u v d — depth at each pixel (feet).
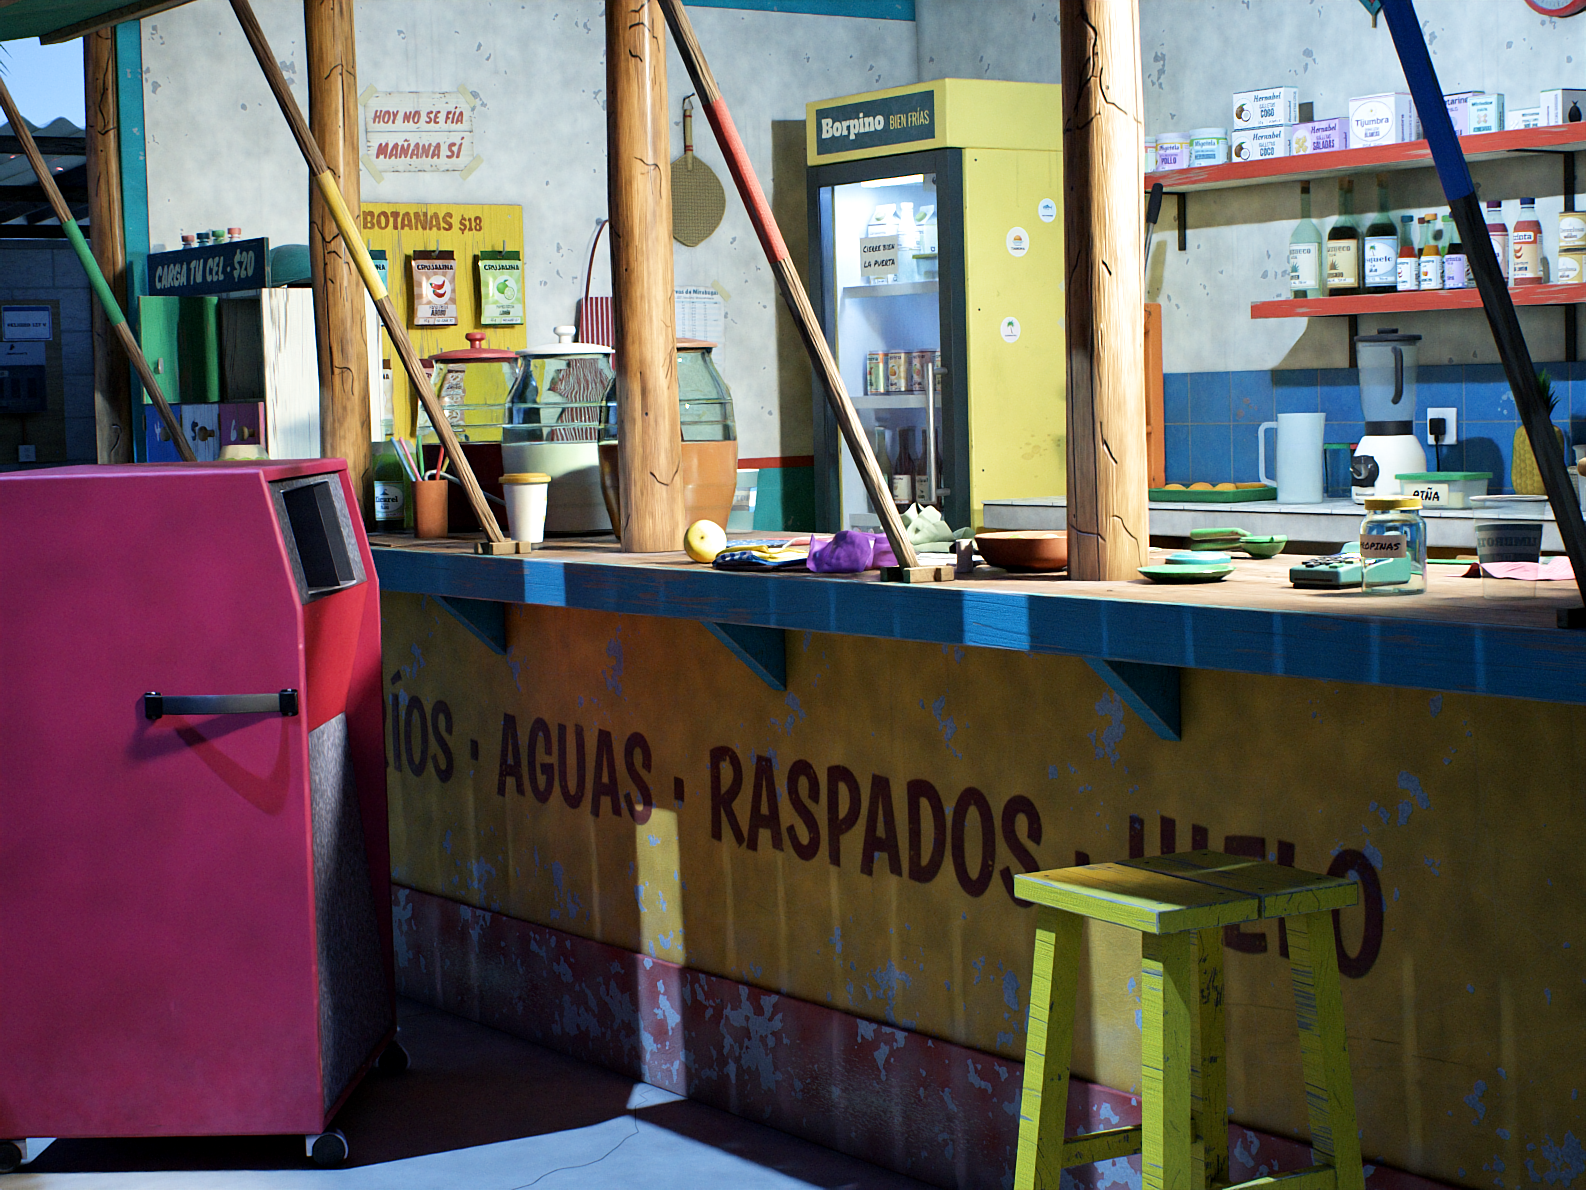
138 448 21.298
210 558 13.354
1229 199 22.303
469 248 22.823
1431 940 10.445
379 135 22.351
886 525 12.116
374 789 15.506
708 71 11.443
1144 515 11.954
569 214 23.433
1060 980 9.932
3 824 13.484
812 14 24.812
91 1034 13.547
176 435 18.115
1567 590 10.706
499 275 22.743
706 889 14.601
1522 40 19.764
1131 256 11.820
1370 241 20.412
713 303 24.320
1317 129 20.612
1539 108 18.951
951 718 12.781
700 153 24.178
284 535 13.672
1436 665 9.532
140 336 19.228
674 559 14.307
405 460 18.604
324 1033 13.892
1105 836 11.947
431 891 17.213
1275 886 9.612
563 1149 13.887
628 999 15.258
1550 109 18.789
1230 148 22.256
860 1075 13.492
